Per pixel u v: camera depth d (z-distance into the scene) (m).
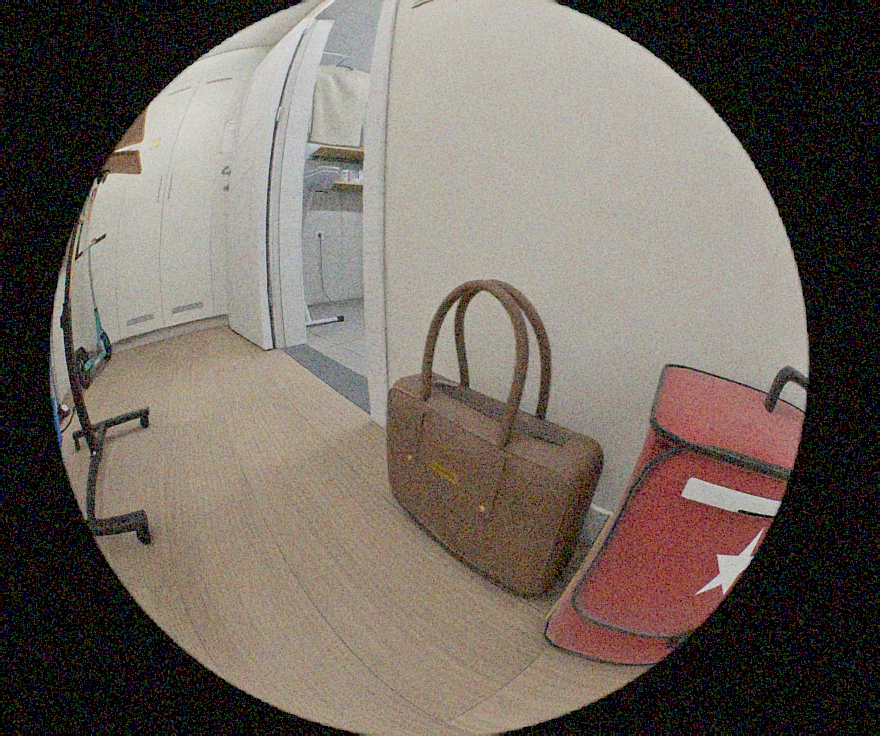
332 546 0.364
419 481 0.360
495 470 0.271
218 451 0.544
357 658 0.198
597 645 0.151
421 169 0.451
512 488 0.261
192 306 1.663
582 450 0.246
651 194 0.219
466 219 0.412
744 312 0.168
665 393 0.156
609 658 0.139
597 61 0.176
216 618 0.190
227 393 0.829
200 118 1.156
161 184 1.191
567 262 0.319
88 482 0.226
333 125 1.309
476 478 0.289
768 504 0.050
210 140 1.324
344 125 1.344
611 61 0.161
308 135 1.263
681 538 0.102
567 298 0.330
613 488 0.319
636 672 0.090
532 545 0.252
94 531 0.130
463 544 0.317
